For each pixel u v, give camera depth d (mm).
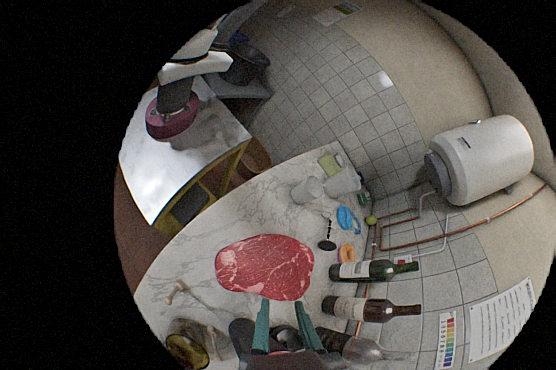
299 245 343
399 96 600
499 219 271
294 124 942
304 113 864
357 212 781
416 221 655
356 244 647
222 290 152
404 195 935
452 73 307
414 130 706
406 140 769
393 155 868
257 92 670
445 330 170
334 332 208
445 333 161
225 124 238
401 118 691
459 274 290
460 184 358
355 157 975
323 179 582
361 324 359
